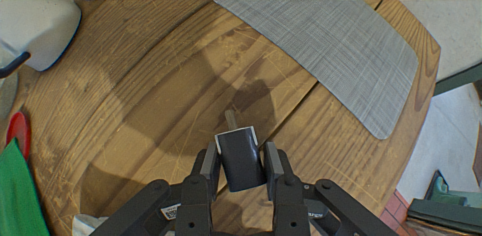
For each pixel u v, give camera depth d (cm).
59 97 13.9
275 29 16.6
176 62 15.5
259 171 10.9
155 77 15.1
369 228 5.7
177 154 14.1
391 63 17.3
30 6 7.2
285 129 15.1
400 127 16.1
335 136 15.3
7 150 9.5
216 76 15.5
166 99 14.8
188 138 14.4
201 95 15.1
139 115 14.4
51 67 14.5
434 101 118.2
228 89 15.4
